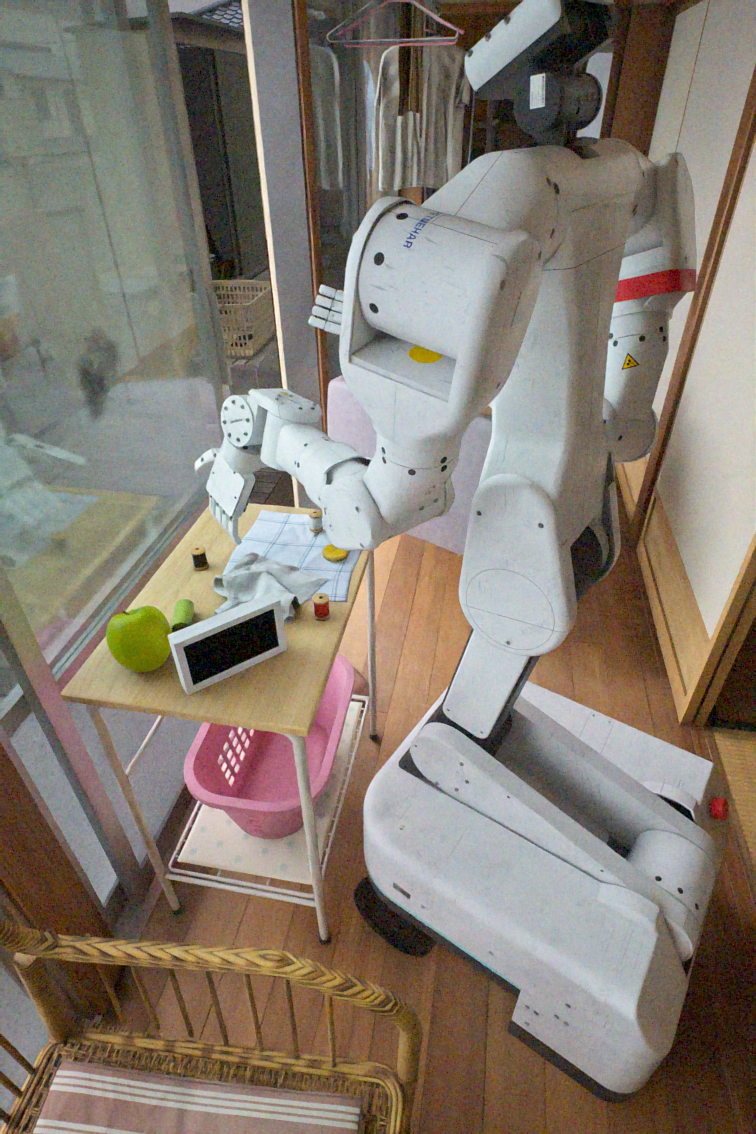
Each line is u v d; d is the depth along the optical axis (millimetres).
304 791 974
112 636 906
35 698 960
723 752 1658
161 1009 1203
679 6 2771
